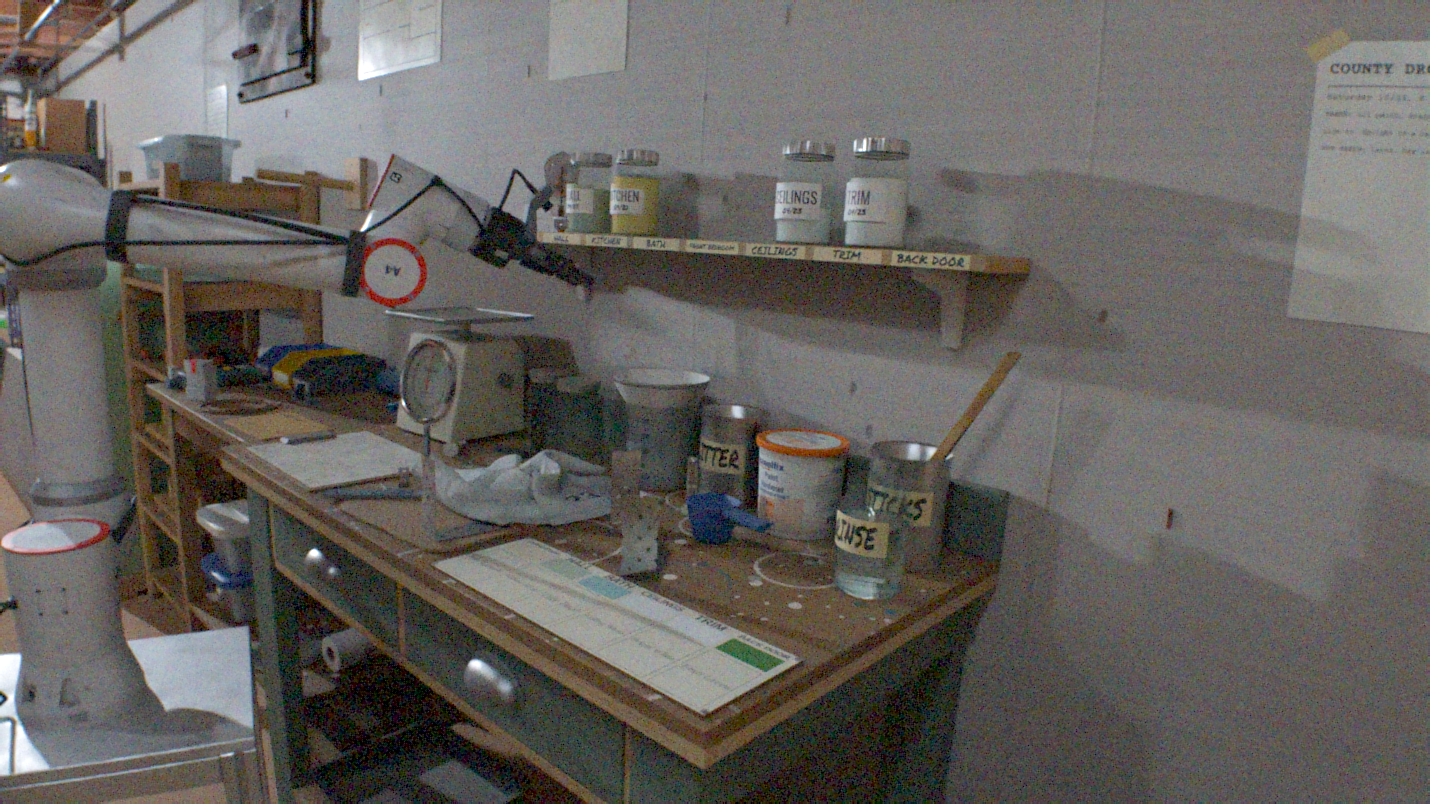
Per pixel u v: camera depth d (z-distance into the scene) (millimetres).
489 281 1759
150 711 927
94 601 888
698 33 1303
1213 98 846
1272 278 831
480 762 1523
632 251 1460
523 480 1145
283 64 2296
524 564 950
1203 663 918
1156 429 928
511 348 1540
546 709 854
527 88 1602
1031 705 1065
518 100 1625
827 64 1156
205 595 2073
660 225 1407
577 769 830
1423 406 752
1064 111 953
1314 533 830
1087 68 929
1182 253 888
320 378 1915
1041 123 972
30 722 861
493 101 1680
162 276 2299
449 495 1098
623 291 1487
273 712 1448
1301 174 800
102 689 895
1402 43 721
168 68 3130
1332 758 833
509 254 1130
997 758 1105
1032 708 1064
